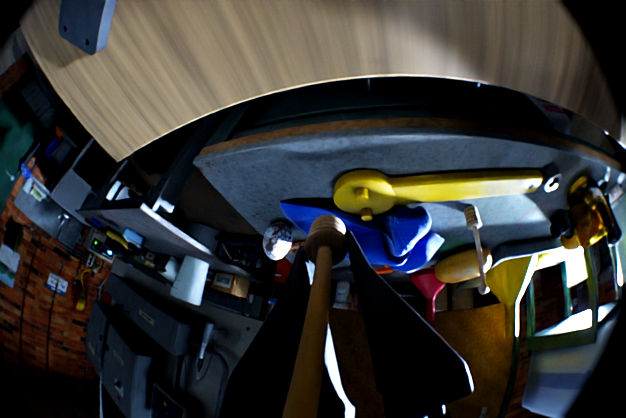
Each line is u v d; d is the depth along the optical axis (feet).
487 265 0.743
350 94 0.656
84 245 4.194
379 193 0.597
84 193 3.614
